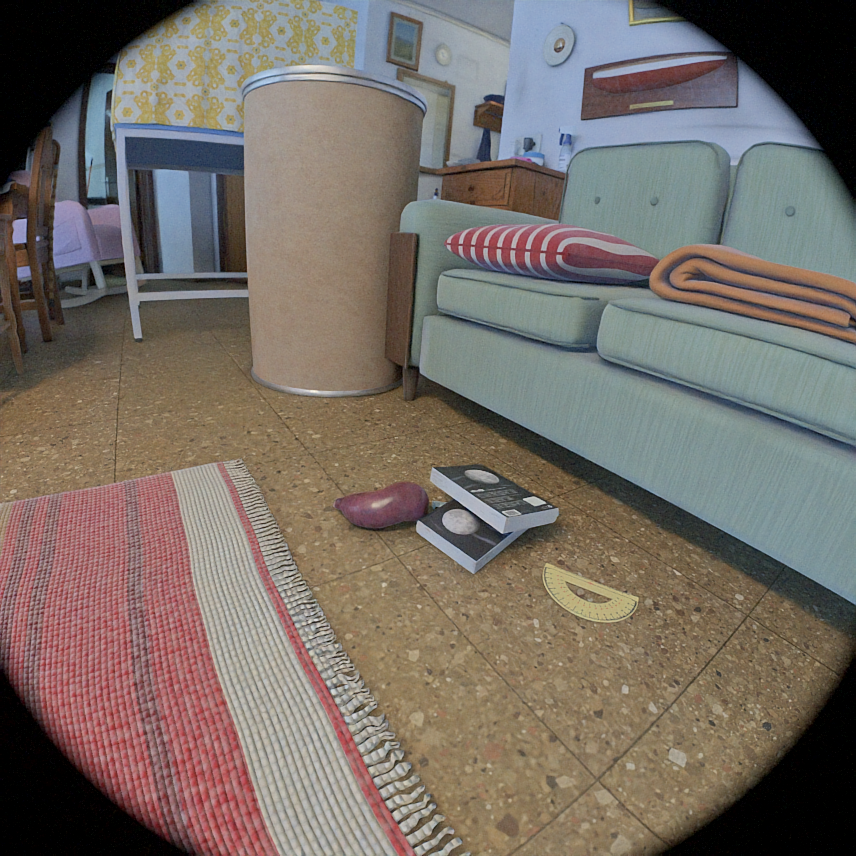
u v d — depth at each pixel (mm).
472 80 3466
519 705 459
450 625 561
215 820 314
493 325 963
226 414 1142
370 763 388
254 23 1503
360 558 668
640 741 419
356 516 711
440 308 1143
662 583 661
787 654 523
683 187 955
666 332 640
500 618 578
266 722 411
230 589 575
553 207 1604
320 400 1298
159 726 387
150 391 1255
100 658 445
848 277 707
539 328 855
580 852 315
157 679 435
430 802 358
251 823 318
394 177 1166
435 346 1142
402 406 1309
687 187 948
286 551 667
